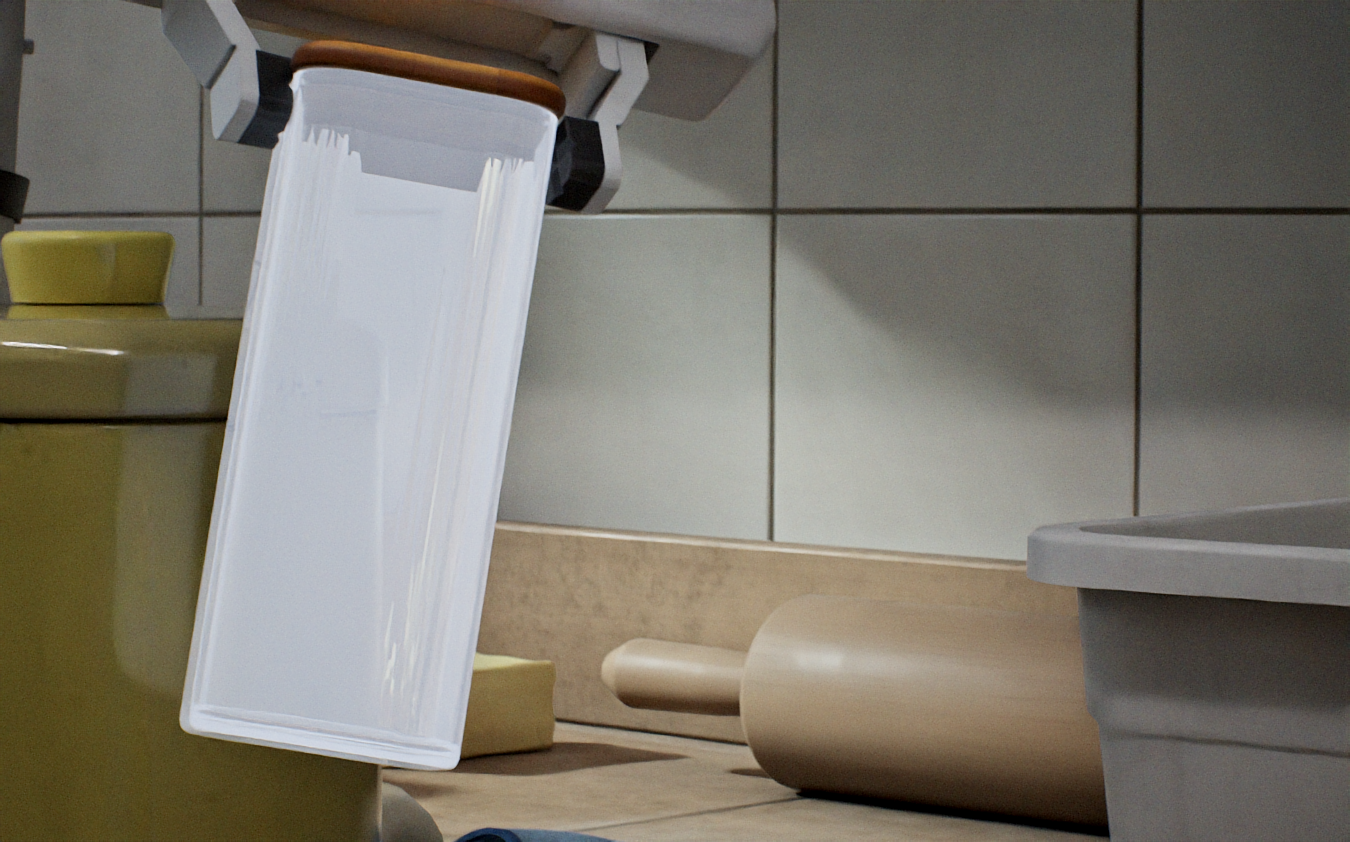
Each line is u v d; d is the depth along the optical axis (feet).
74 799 3.241
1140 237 5.061
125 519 3.239
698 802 4.873
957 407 5.288
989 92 5.232
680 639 5.519
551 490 5.860
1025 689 4.590
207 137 6.429
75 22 6.684
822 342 5.461
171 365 3.242
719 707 5.056
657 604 5.550
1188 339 5.005
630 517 5.742
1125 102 5.068
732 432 5.590
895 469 5.370
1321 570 2.792
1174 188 5.015
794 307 5.497
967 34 5.257
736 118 5.568
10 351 3.222
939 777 4.702
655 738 5.519
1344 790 2.847
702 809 4.811
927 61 5.309
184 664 3.263
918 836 4.593
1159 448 5.044
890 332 5.370
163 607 3.253
